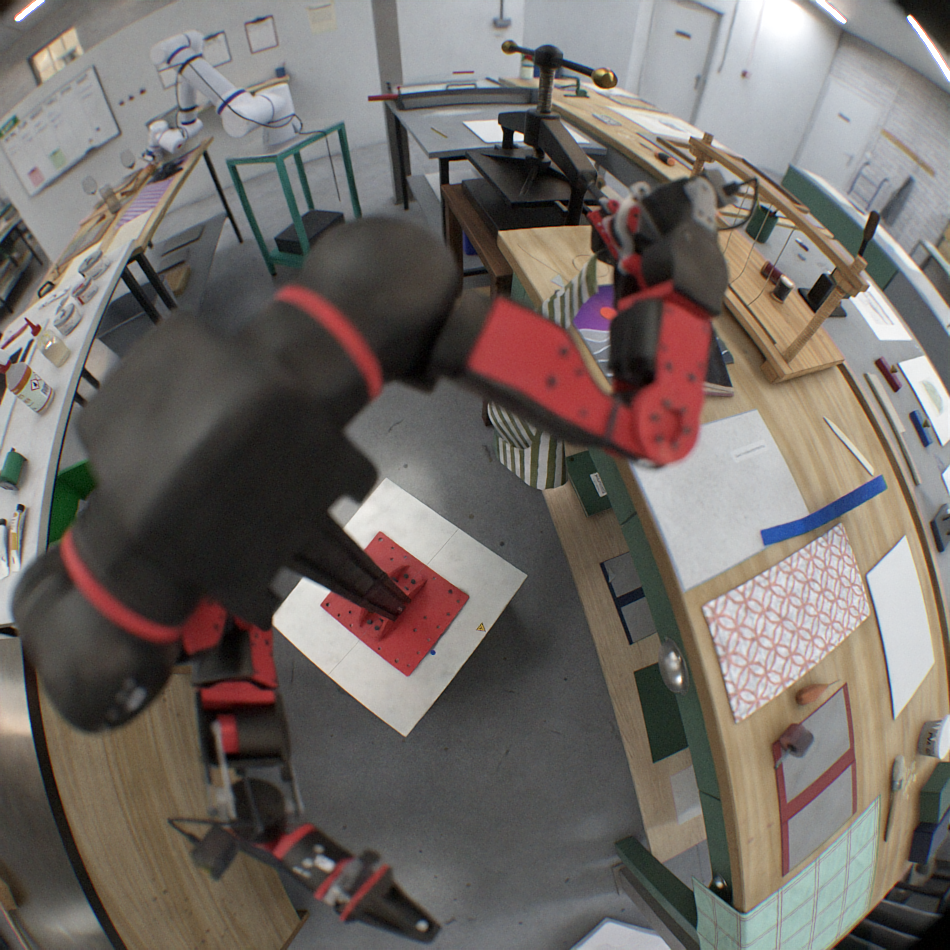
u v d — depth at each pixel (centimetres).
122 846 38.8
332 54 188.3
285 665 122.8
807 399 56.3
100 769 46.8
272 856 20.9
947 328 85.1
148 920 28.8
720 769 36.0
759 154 312.7
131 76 125.0
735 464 51.0
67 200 189.0
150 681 17.9
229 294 199.3
